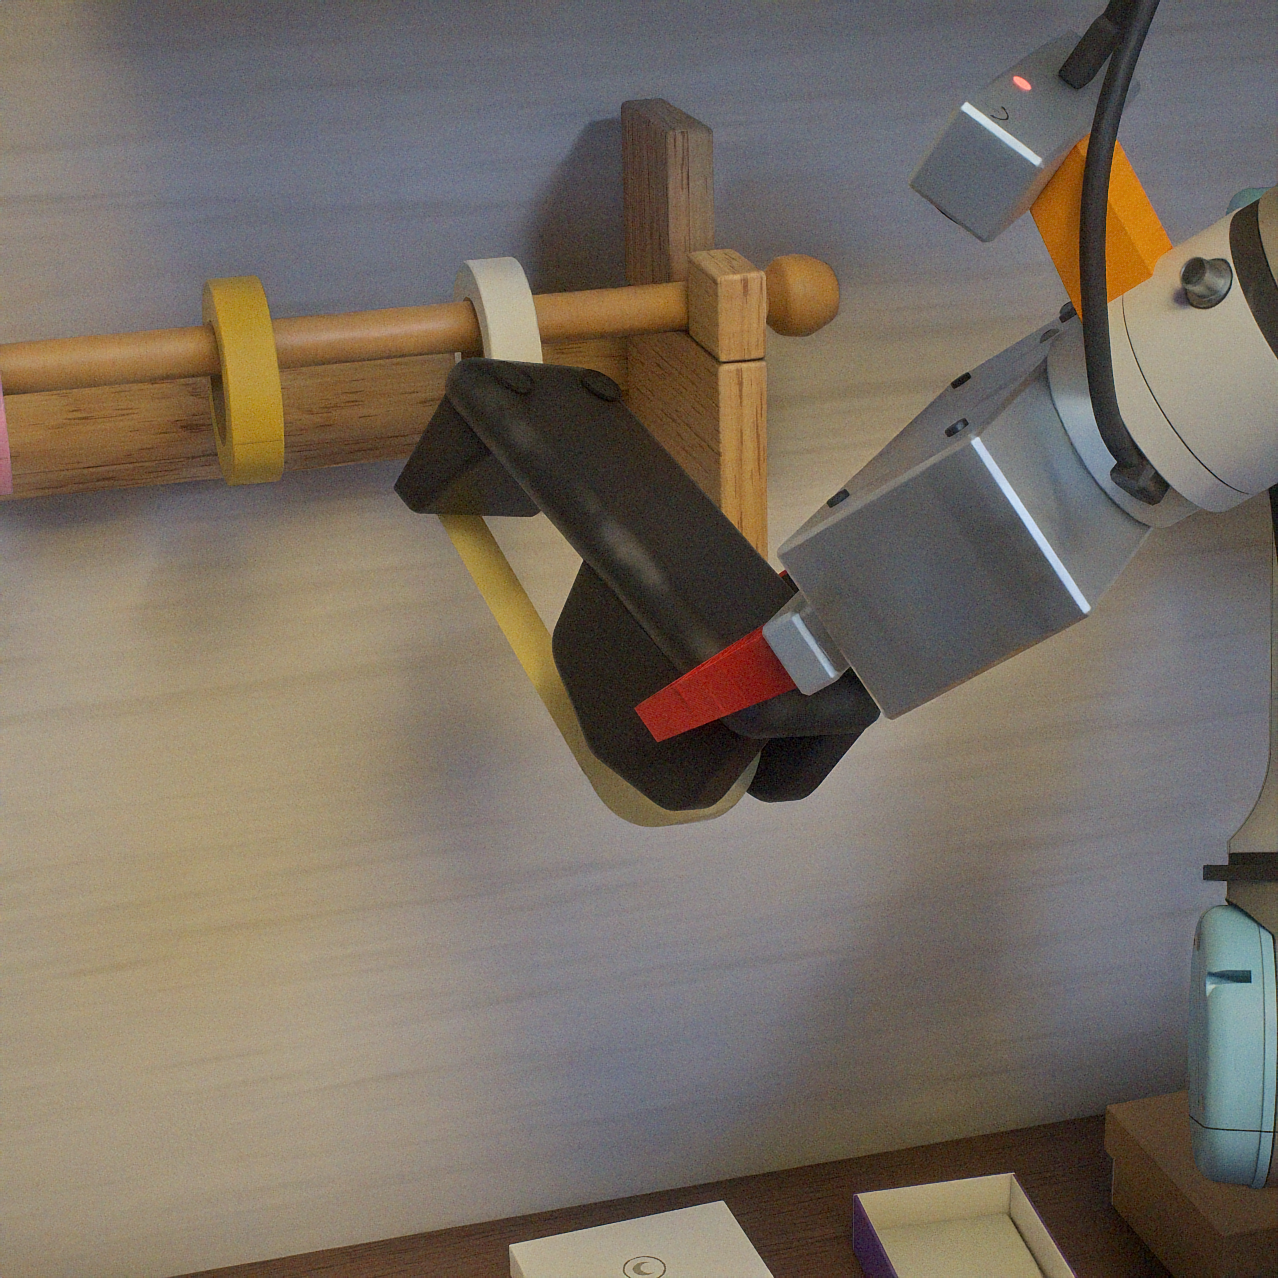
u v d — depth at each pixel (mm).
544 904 1040
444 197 933
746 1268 988
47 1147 1019
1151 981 1130
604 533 748
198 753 980
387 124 919
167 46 891
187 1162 1038
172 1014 1014
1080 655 1065
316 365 850
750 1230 1062
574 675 757
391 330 849
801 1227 1063
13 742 960
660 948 1061
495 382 781
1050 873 1097
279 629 972
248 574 962
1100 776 1087
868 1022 1099
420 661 991
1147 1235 1043
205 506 949
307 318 846
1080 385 660
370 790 1004
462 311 855
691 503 784
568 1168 1085
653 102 915
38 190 896
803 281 876
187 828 989
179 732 975
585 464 768
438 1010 1044
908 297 992
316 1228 1063
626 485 771
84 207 902
